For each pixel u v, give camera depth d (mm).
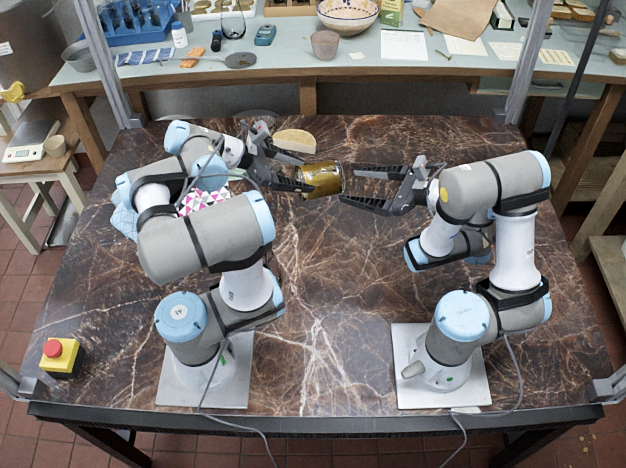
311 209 1171
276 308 778
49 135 1725
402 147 1321
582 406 821
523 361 889
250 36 1510
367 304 989
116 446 1218
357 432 816
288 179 936
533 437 1112
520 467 1420
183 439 1520
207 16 1592
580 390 840
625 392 791
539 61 1388
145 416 838
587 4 1718
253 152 884
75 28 1828
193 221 566
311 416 835
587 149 1644
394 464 1455
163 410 844
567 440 1465
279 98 2163
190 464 1464
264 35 1456
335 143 1338
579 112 2192
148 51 1461
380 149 1317
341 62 1375
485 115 2230
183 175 718
